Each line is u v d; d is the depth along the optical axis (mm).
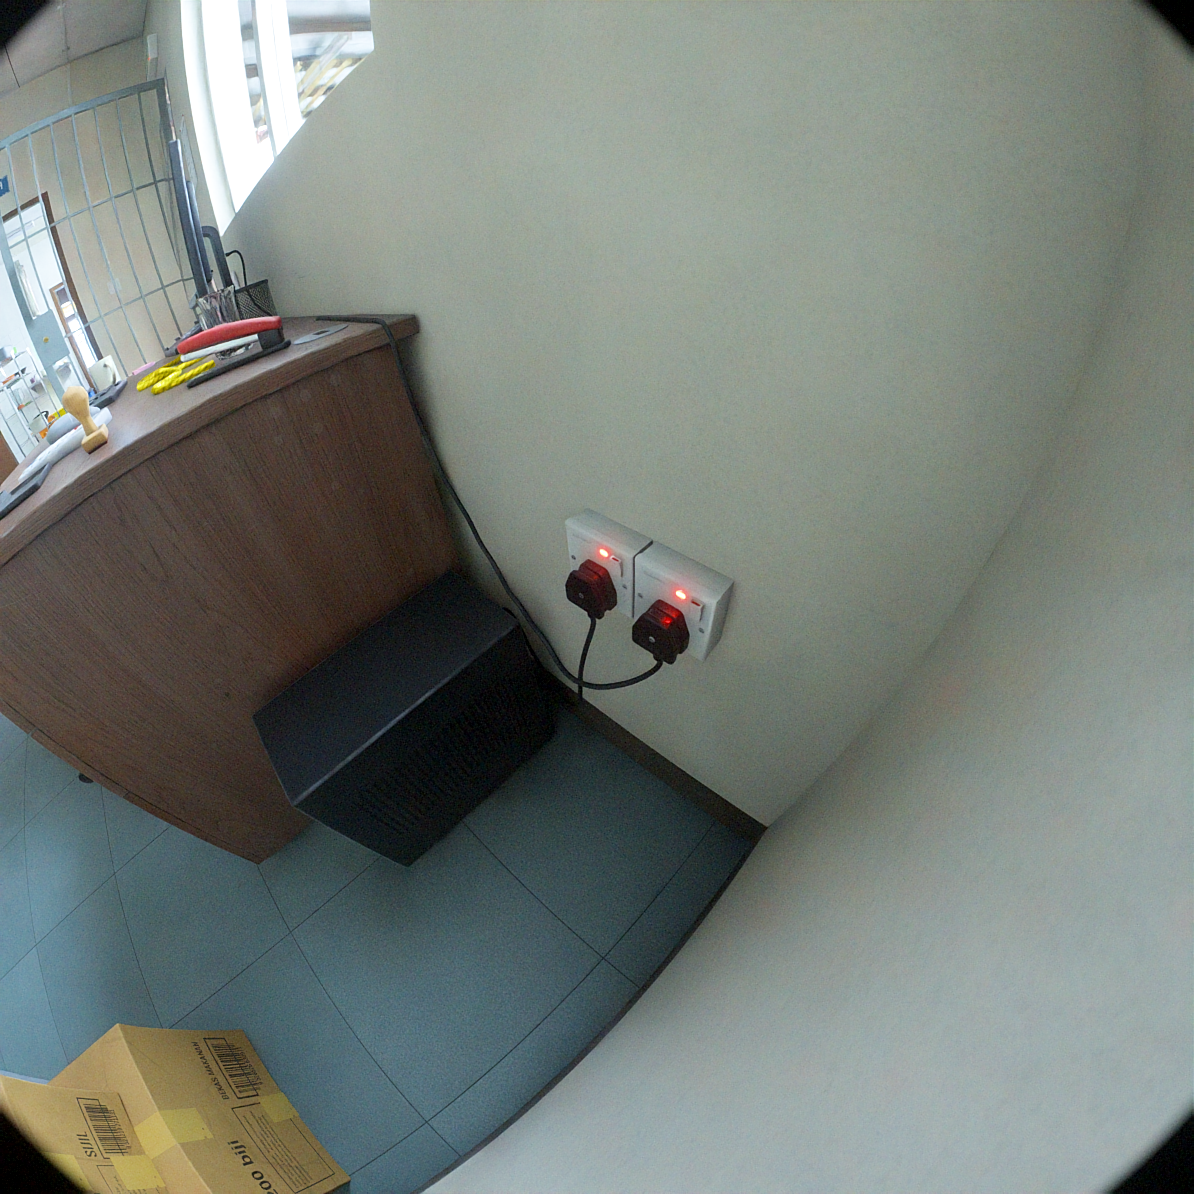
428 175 314
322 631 563
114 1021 311
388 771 510
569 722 868
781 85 133
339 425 462
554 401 397
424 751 551
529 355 382
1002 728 104
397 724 489
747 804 594
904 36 82
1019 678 108
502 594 767
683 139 183
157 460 314
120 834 610
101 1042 171
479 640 571
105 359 736
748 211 192
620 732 762
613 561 411
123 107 853
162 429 300
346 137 341
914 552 242
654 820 716
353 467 502
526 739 758
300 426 425
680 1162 68
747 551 344
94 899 483
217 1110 212
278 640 511
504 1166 169
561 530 517
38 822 562
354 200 406
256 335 414
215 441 356
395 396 501
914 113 108
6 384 1908
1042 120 71
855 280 180
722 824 700
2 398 2624
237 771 517
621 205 236
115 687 340
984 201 114
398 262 426
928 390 187
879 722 301
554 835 704
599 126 204
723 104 157
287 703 501
